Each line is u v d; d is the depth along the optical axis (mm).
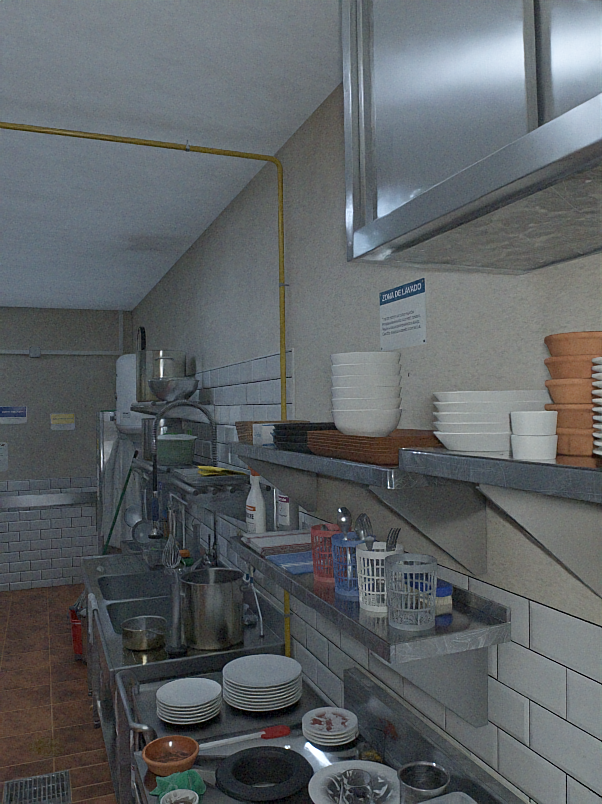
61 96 2163
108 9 1689
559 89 736
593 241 1060
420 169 970
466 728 1501
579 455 950
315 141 2310
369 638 1324
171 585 2499
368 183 1141
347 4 1159
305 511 2437
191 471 3017
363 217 1143
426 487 1372
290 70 2028
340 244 2128
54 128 2245
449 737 1569
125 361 4499
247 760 1717
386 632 1306
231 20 1753
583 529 1064
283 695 2089
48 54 1899
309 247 2372
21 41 1825
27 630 5312
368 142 1142
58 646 4945
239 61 1968
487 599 1414
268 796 1539
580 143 662
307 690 2241
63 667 4536
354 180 1153
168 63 1971
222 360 3523
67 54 1903
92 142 2550
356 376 1474
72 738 3538
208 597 2519
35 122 2355
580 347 940
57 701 3999
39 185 3026
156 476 3268
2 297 6003
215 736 1849
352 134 1153
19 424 6560
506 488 1007
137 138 2355
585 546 1065
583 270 1173
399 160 1026
